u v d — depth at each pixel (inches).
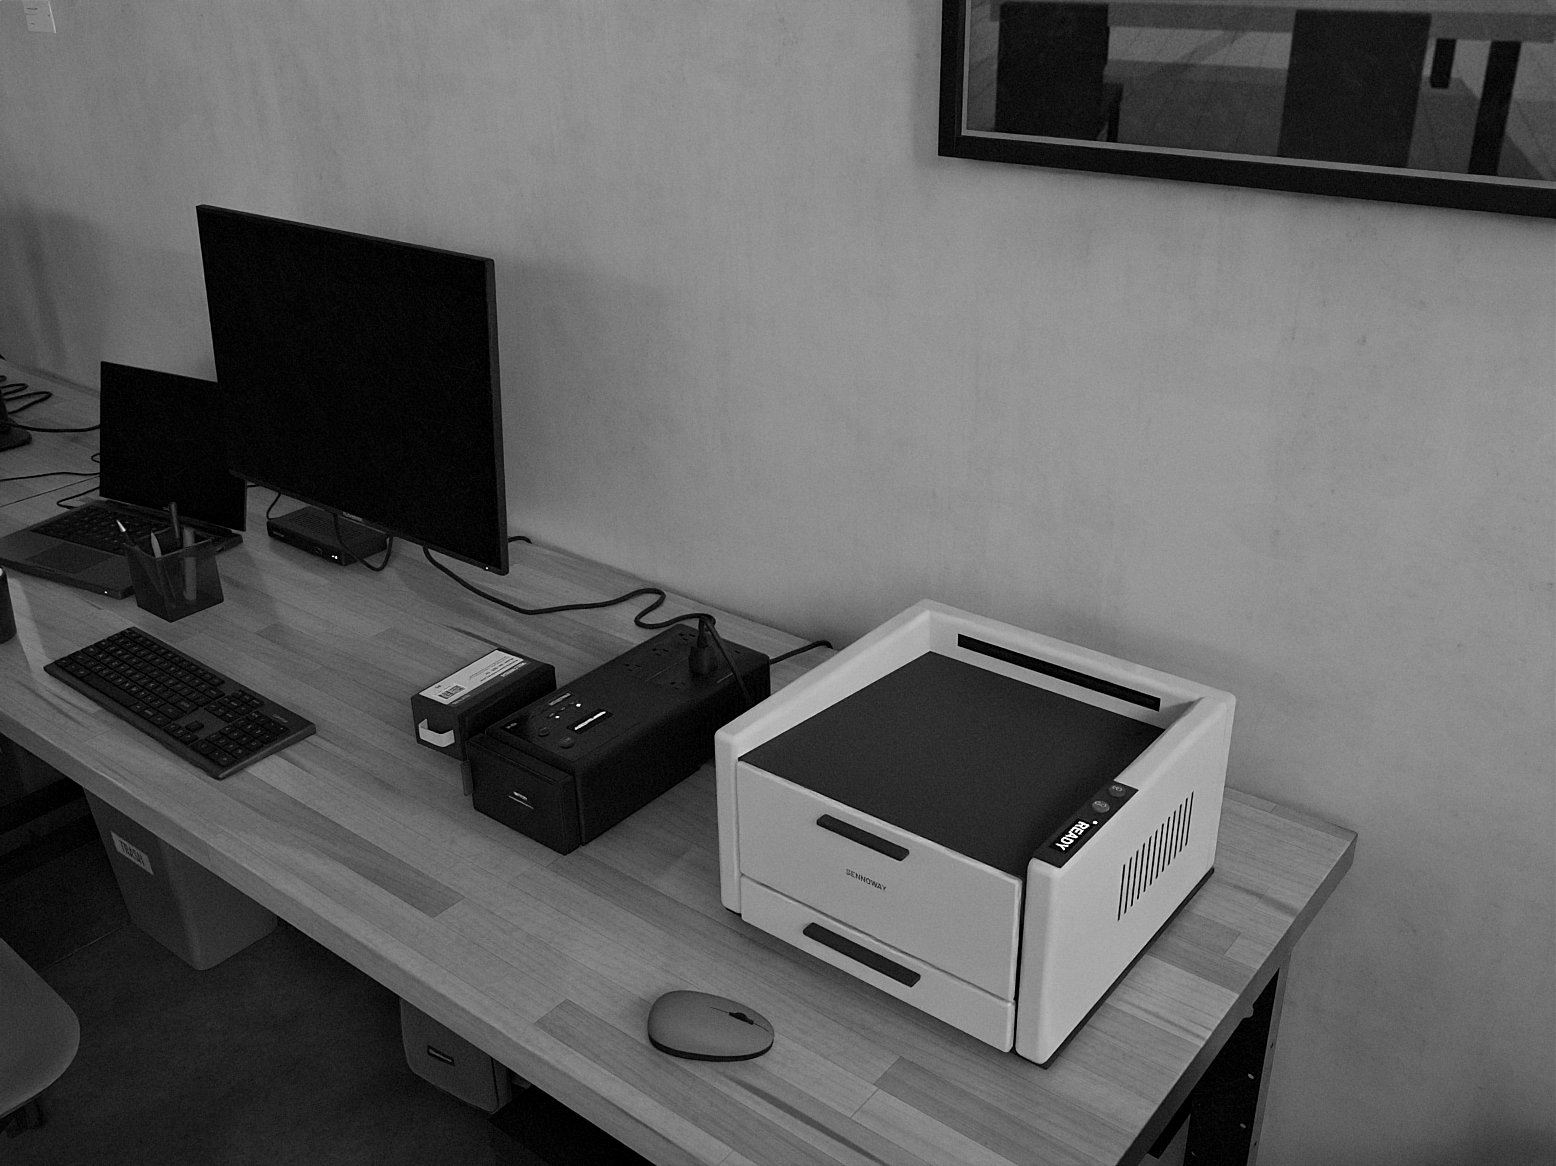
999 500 67.91
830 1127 46.66
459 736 66.21
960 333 66.05
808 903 52.43
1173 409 60.71
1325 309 55.29
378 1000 95.90
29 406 116.15
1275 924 55.30
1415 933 62.11
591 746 60.58
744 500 78.49
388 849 60.85
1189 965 53.30
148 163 104.71
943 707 56.79
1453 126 48.78
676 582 84.33
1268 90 52.15
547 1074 49.98
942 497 69.95
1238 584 61.63
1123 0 54.32
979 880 46.63
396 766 66.68
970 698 57.62
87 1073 90.44
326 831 62.12
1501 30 46.92
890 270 67.26
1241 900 56.64
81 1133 86.02
